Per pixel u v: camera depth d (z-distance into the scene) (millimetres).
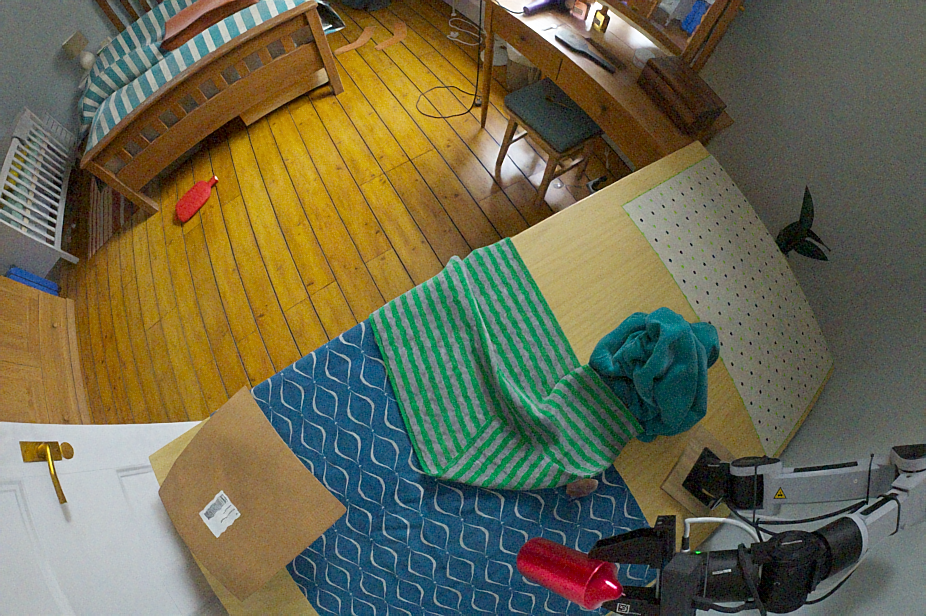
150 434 648
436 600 459
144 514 497
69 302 1351
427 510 504
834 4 300
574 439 529
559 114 1111
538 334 573
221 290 1412
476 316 567
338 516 409
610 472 517
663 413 476
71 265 1467
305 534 391
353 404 547
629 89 779
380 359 567
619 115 810
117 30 1325
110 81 1001
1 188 740
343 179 1552
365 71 1763
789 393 540
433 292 584
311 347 1350
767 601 157
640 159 840
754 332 576
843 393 485
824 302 854
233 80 1274
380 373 561
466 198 1520
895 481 139
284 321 1377
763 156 869
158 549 472
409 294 591
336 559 476
